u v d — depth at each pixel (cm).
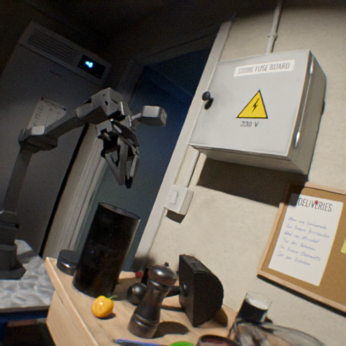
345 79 59.0
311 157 61.9
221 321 62.7
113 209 62.6
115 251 53.4
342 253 47.1
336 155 56.5
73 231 170.1
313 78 58.2
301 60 57.4
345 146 55.2
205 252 77.6
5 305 54.8
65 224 166.8
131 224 54.9
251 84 68.2
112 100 58.6
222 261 72.0
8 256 70.5
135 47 184.2
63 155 178.2
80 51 173.0
